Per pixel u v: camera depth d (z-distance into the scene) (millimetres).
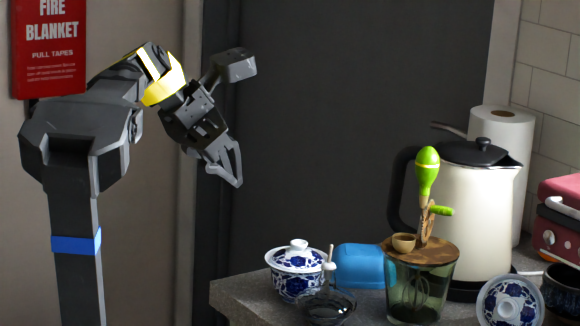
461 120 2325
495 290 1650
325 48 2666
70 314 1145
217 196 3085
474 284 1767
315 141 2748
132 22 2907
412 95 2438
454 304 1760
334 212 2724
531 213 2054
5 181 2831
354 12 2560
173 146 3089
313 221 2800
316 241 2801
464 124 2319
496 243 1764
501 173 1740
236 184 1483
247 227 3054
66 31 2761
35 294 2974
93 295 1127
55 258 1102
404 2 2418
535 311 1629
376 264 1791
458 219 1748
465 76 2298
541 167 2019
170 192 3127
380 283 1793
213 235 3116
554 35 1954
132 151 3019
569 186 1443
